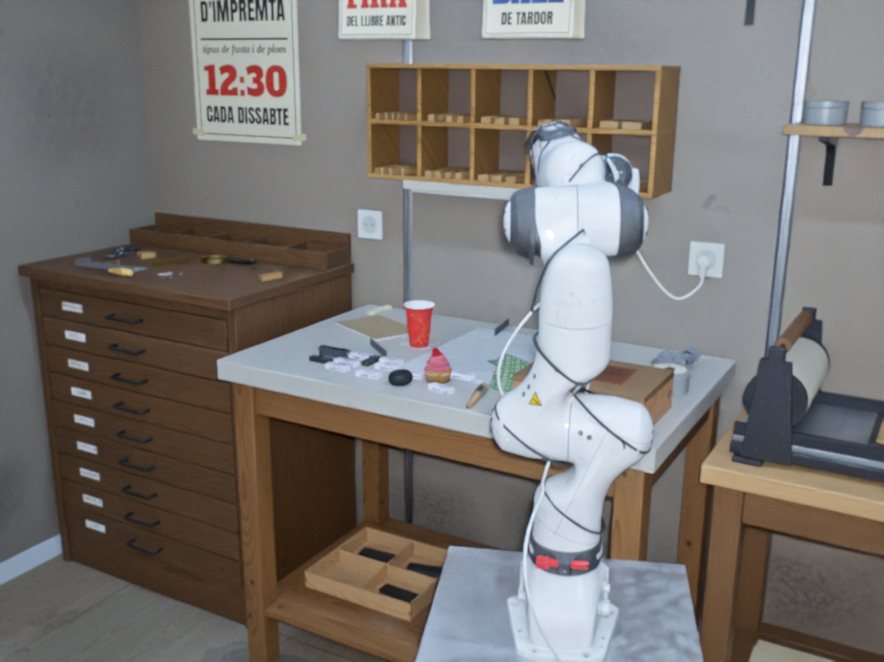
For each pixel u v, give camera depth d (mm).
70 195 2913
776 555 2413
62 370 2813
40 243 2844
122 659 2538
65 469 2923
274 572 2474
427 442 2072
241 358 2296
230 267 2751
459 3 2480
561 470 1920
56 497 2978
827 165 2114
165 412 2631
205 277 2618
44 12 2743
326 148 2801
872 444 1853
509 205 1435
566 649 1463
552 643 1465
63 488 2951
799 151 2164
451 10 2496
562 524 1492
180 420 2609
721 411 2393
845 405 2100
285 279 2603
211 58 2932
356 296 2878
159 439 2671
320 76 2750
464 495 2856
